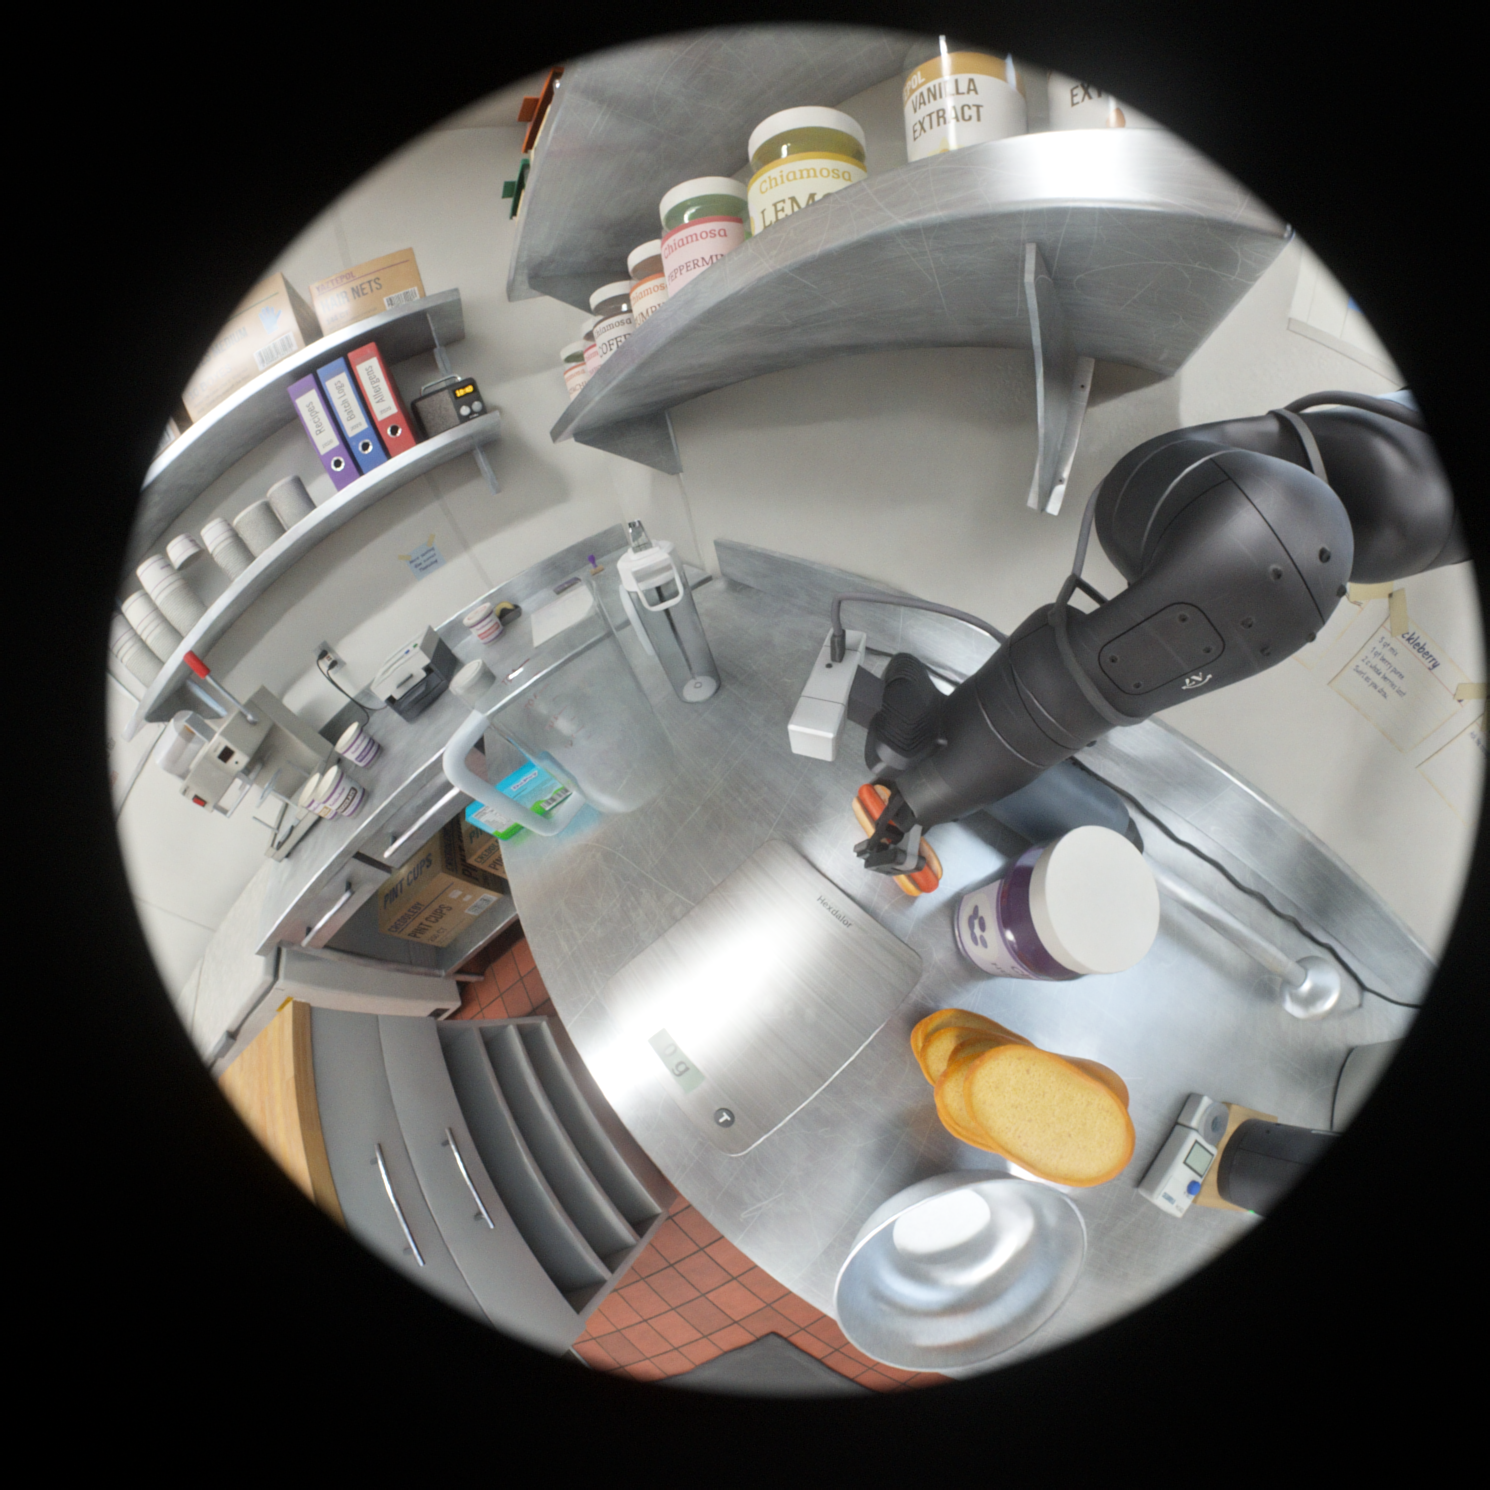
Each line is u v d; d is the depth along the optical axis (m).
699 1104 0.146
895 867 0.212
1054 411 0.136
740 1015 0.200
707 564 0.846
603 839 0.334
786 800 0.357
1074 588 0.115
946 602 0.420
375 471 0.286
